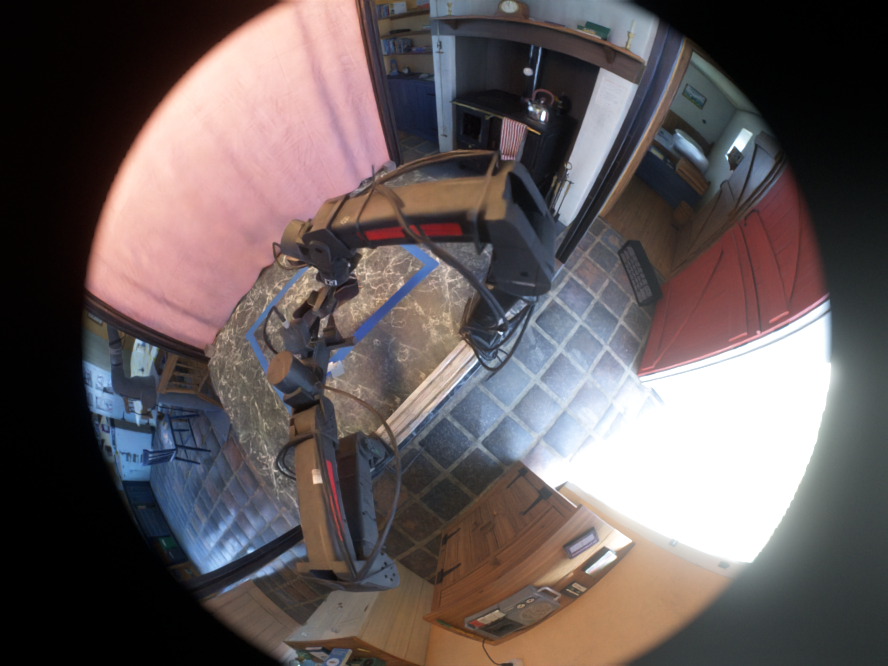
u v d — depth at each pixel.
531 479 0.968
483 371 1.455
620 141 0.262
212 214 0.391
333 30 0.182
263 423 0.563
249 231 0.559
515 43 0.807
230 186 0.389
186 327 0.487
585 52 0.457
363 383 0.604
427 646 0.391
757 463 0.895
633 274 1.582
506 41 0.820
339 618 0.476
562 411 1.374
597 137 0.946
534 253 0.188
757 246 0.420
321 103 0.413
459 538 0.919
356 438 0.412
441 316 0.654
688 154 1.456
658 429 1.285
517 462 1.293
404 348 0.630
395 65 1.425
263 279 0.707
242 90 0.177
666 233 1.818
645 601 0.170
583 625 0.233
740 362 0.555
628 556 0.413
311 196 0.688
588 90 0.894
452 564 0.711
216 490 1.096
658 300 1.542
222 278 0.557
